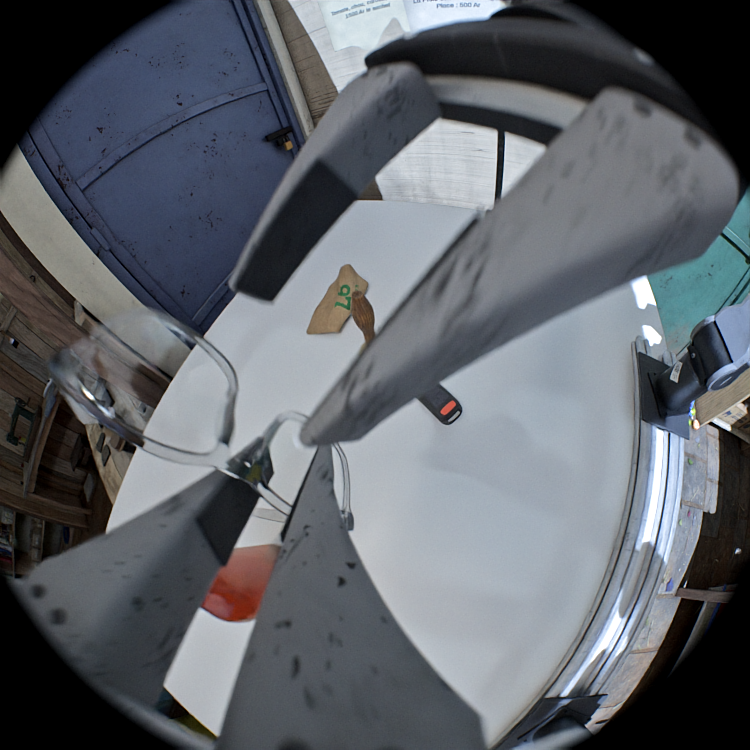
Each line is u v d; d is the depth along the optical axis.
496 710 0.106
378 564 0.265
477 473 0.298
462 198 0.905
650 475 0.197
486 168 0.734
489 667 0.157
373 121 0.060
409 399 0.057
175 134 0.407
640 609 0.107
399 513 0.294
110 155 0.268
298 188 0.067
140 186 0.413
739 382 0.346
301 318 0.495
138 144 0.323
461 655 0.178
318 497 0.066
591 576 0.184
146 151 0.363
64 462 1.127
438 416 0.334
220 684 0.160
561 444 0.285
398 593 0.241
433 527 0.277
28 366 0.761
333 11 0.257
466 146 0.688
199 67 0.287
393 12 0.247
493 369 0.362
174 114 0.356
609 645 0.106
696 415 0.678
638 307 0.348
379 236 0.591
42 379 0.910
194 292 0.748
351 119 0.057
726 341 0.099
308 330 0.471
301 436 0.050
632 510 0.192
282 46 0.403
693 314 0.588
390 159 0.076
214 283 0.811
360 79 0.057
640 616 0.100
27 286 0.149
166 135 0.384
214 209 0.683
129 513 0.350
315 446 0.052
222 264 0.811
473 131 0.620
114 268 0.440
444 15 0.221
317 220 0.081
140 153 0.351
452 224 0.568
